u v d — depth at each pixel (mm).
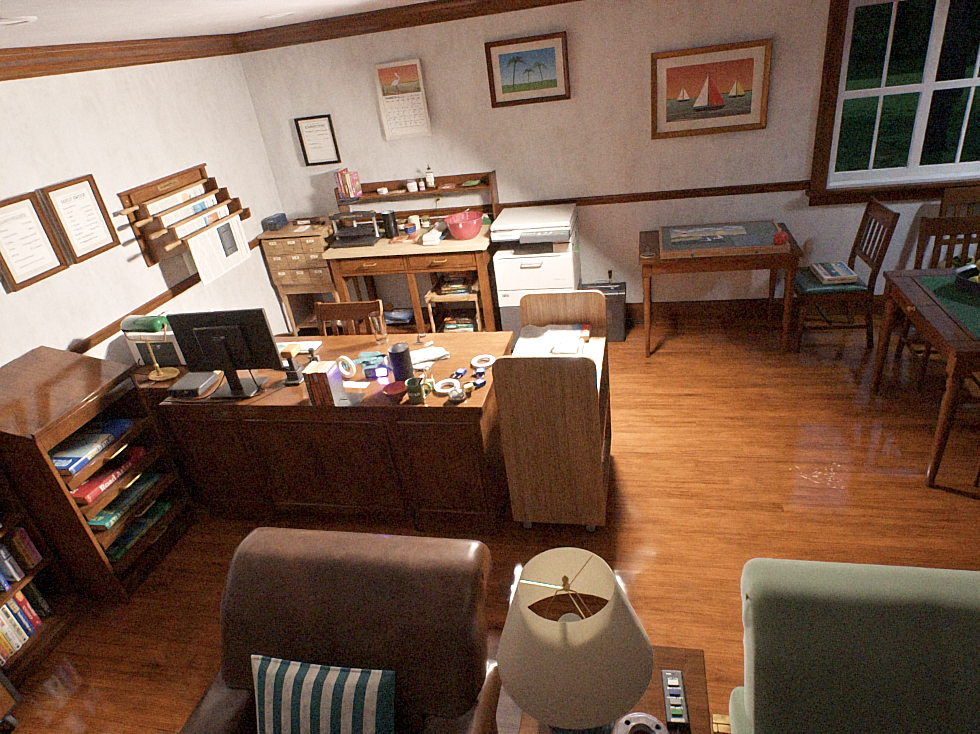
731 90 4104
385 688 1620
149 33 3318
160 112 3942
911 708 1397
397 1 3714
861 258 4148
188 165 4179
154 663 2696
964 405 3532
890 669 1412
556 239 4211
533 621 1249
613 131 4404
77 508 2753
